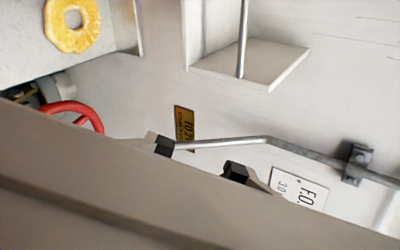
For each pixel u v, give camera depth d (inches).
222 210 2.75
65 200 2.06
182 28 8.13
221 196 3.02
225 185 3.33
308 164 12.64
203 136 15.71
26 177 2.07
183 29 8.13
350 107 10.45
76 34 13.30
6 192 1.97
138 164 2.96
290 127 12.31
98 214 2.10
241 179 5.01
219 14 9.34
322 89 10.75
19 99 14.53
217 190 3.12
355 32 9.25
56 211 2.00
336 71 10.16
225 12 9.63
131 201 2.31
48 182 2.11
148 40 14.77
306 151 11.72
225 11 9.61
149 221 2.16
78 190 2.17
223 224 2.53
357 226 3.77
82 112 14.69
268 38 11.05
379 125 10.14
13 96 14.40
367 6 8.73
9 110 2.94
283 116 12.26
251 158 14.42
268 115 12.68
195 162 17.15
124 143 3.38
